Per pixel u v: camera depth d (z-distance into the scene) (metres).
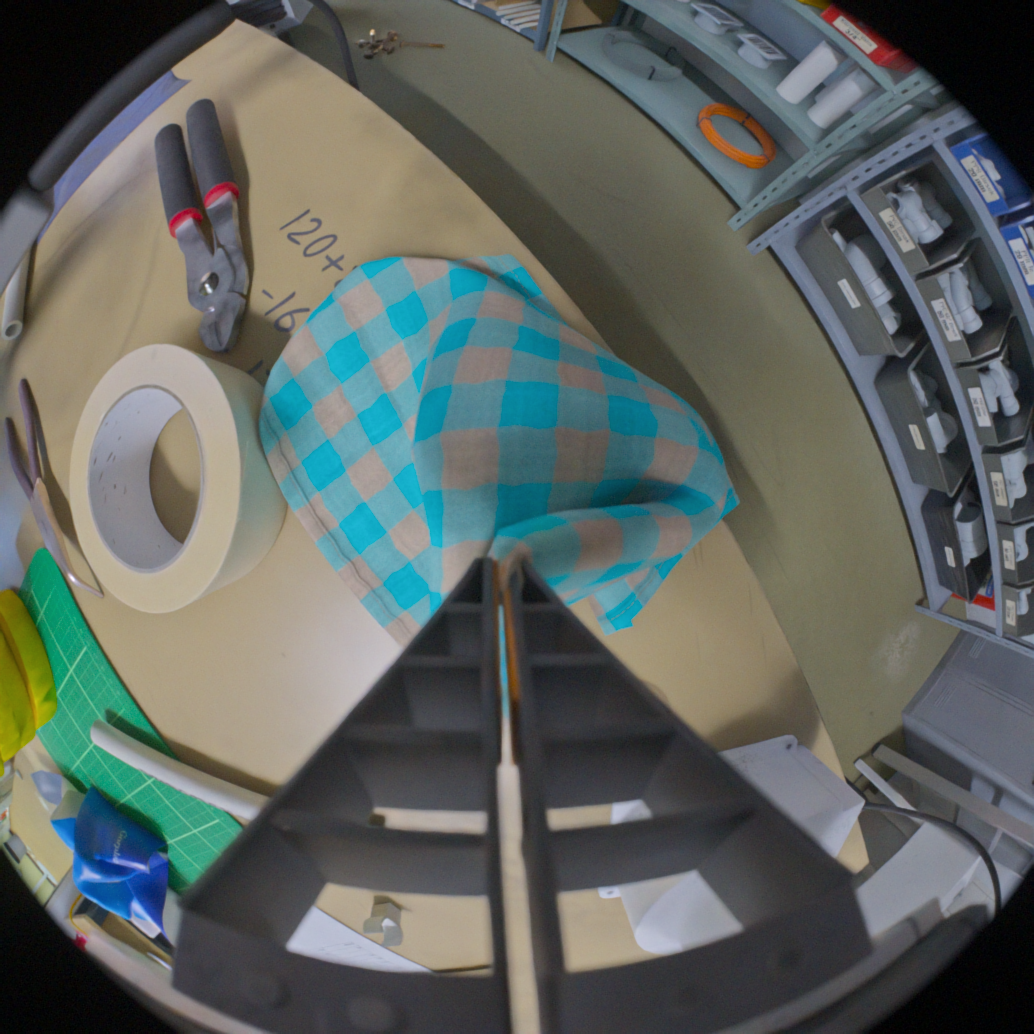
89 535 0.137
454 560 0.139
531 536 0.104
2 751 0.101
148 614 0.194
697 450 0.145
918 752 1.258
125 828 0.186
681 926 0.156
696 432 0.148
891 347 0.812
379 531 0.199
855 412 1.113
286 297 0.180
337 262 0.180
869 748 1.321
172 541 0.185
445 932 0.243
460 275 0.162
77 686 0.189
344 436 0.190
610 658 0.069
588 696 0.072
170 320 0.174
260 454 0.159
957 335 0.563
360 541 0.198
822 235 0.774
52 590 0.179
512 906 0.242
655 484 0.153
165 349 0.131
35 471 0.159
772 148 0.813
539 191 0.954
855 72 0.297
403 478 0.196
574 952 0.259
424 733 0.054
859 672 1.245
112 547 0.141
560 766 0.057
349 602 0.204
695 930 0.145
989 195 0.235
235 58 0.135
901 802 0.978
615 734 0.055
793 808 0.173
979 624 1.214
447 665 0.067
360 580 0.201
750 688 0.231
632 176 0.964
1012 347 0.558
